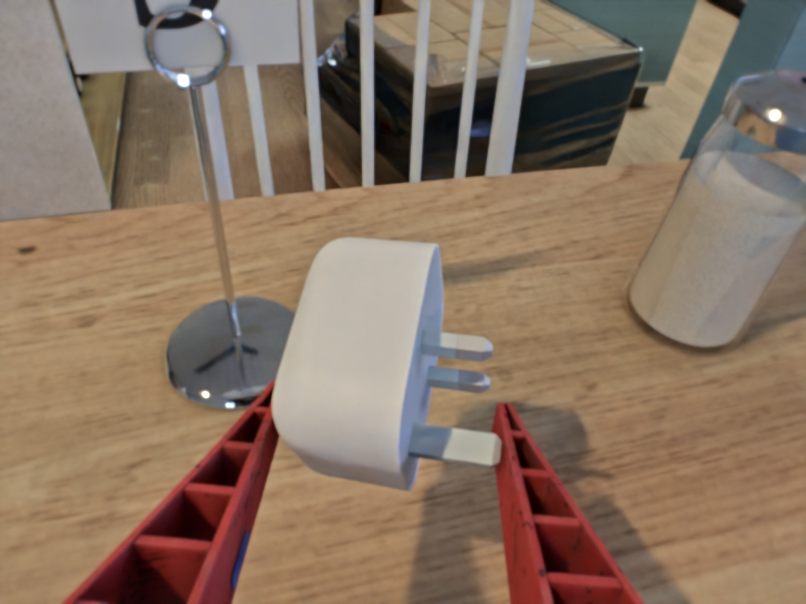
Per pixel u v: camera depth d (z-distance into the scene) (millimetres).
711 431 277
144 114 1916
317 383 136
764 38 1048
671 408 285
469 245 362
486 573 222
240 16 185
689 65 2582
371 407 133
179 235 349
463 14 1472
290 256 343
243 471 127
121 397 266
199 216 363
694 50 2722
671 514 245
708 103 1197
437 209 386
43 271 319
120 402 264
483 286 337
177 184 1652
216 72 194
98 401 263
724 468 263
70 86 1175
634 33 1987
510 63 720
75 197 1341
